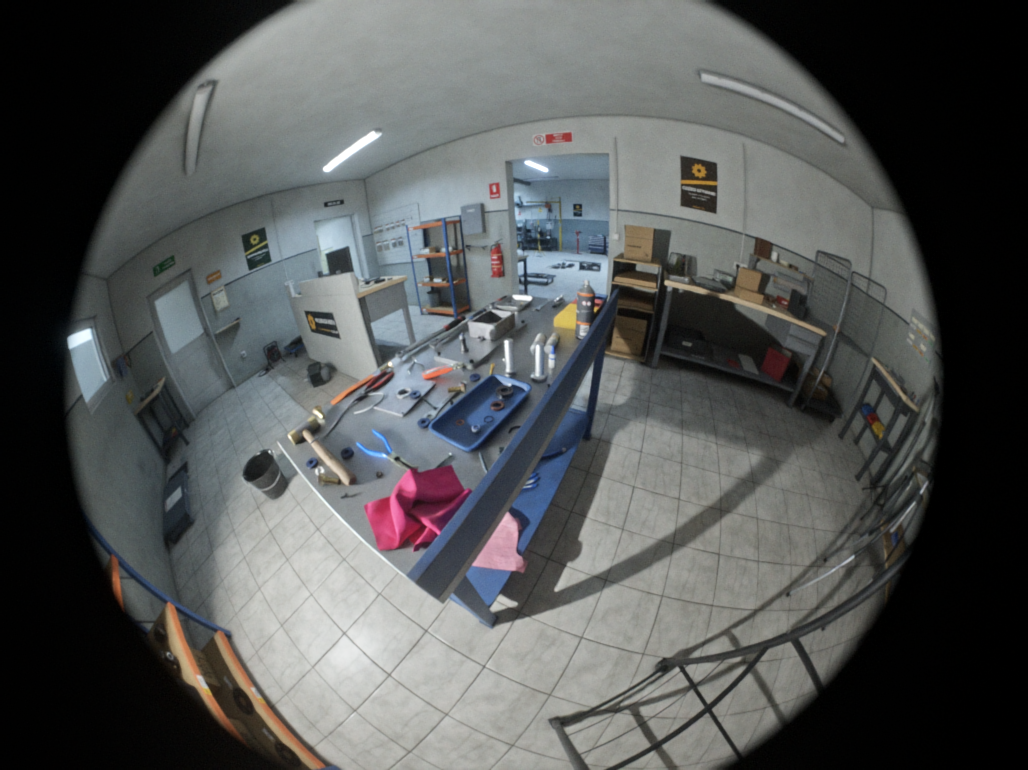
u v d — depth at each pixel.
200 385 2.272
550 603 0.924
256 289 2.742
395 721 0.411
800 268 1.454
